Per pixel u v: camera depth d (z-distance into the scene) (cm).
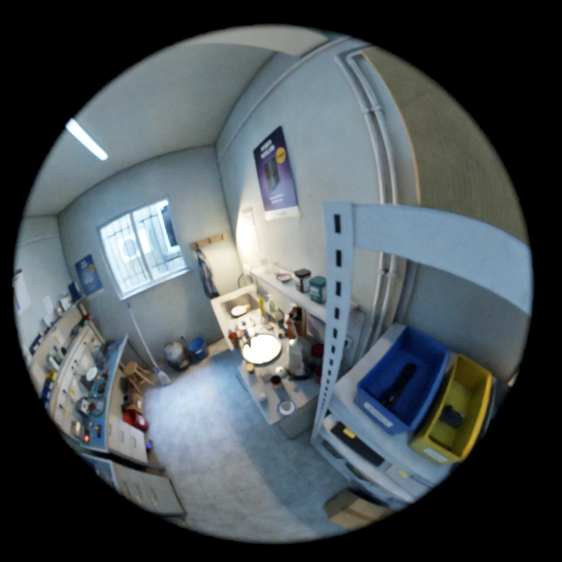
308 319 115.8
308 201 72.9
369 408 23.4
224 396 159.0
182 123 81.0
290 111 48.5
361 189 46.1
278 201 94.3
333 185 55.9
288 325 97.6
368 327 62.5
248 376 94.2
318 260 84.6
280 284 101.1
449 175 5.2
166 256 326.7
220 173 175.0
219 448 96.3
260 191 107.5
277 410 68.8
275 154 75.5
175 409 136.4
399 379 28.8
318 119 41.5
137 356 185.2
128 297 159.1
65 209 58.6
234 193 156.6
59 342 46.0
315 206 70.4
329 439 45.3
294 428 87.3
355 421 24.8
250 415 134.5
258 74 38.7
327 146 47.3
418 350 32.0
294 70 25.4
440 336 33.3
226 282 235.1
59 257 67.2
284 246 110.3
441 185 6.6
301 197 75.8
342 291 17.2
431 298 35.7
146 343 190.8
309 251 88.5
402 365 33.2
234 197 160.9
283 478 64.6
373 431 20.6
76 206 73.1
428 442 7.3
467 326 22.4
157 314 191.7
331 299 19.5
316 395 74.4
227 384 175.5
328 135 43.6
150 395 149.6
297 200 79.5
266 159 84.7
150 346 195.6
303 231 86.2
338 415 28.9
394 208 8.8
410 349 34.8
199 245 195.5
